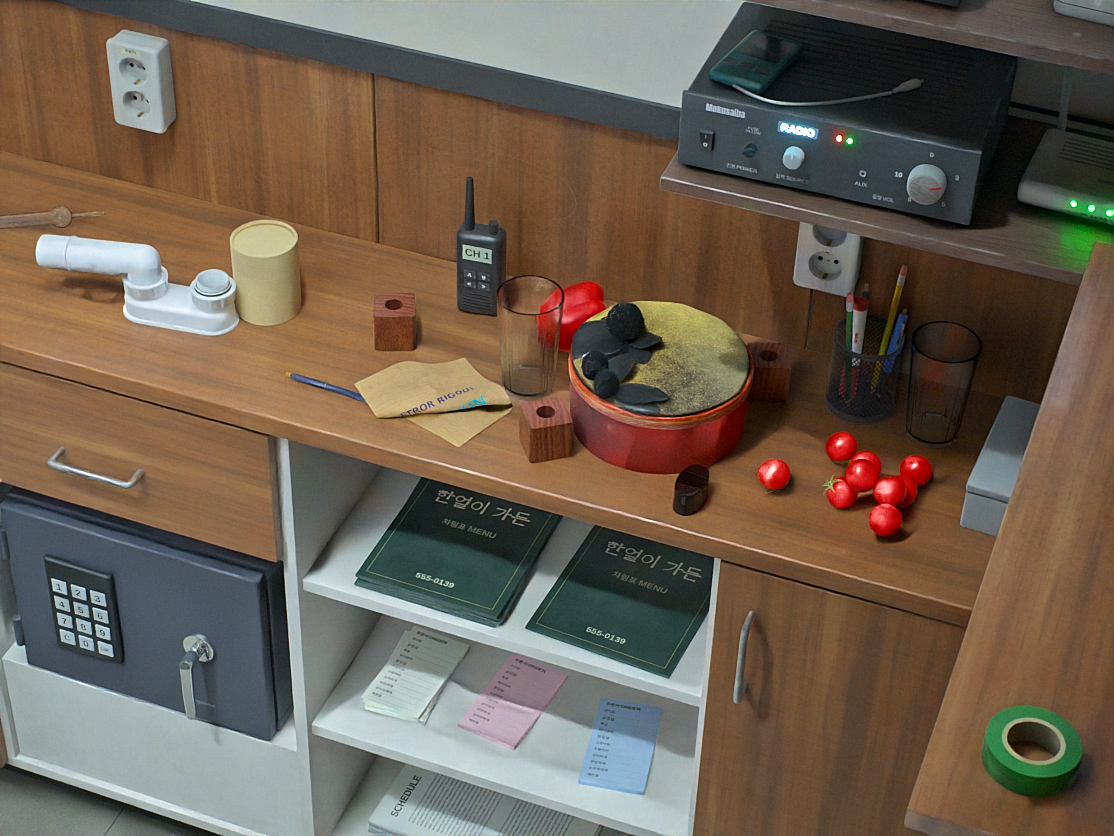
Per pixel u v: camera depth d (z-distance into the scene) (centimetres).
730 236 251.5
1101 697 143.5
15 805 313.3
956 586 224.6
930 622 225.7
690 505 231.3
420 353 253.6
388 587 260.2
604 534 270.4
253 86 264.4
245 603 269.1
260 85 263.9
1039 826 134.5
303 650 269.7
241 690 279.8
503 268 256.3
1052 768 135.8
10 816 311.7
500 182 259.2
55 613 283.0
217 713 284.5
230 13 258.1
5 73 278.1
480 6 245.4
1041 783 135.5
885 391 250.0
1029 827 134.4
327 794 292.3
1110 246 186.2
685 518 231.8
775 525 231.4
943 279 244.2
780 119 210.8
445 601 257.9
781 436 243.4
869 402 248.3
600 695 284.8
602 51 243.0
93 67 272.1
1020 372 247.8
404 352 253.7
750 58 216.3
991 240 209.7
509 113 252.7
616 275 261.0
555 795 270.9
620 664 253.2
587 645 254.8
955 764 138.4
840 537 230.2
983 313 244.9
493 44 247.8
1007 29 195.7
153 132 274.8
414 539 266.4
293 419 243.2
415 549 265.0
